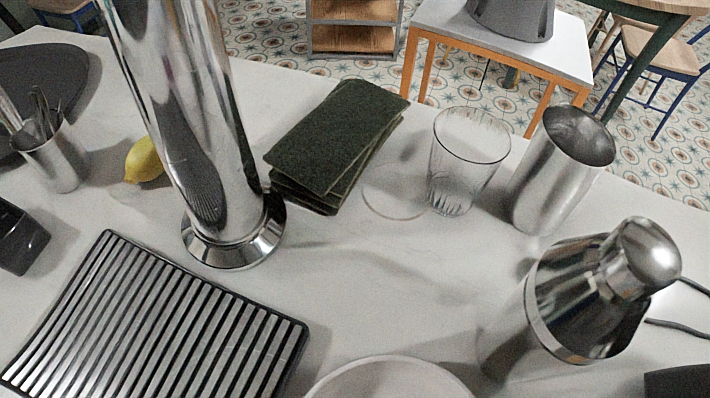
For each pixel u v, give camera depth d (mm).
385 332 348
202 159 269
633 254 157
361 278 378
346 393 304
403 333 348
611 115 1800
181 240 395
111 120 501
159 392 287
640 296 160
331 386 290
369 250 396
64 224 400
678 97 1613
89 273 345
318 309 359
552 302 200
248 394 293
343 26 2178
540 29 791
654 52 1435
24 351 296
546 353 212
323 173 393
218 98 243
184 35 191
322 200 397
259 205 365
